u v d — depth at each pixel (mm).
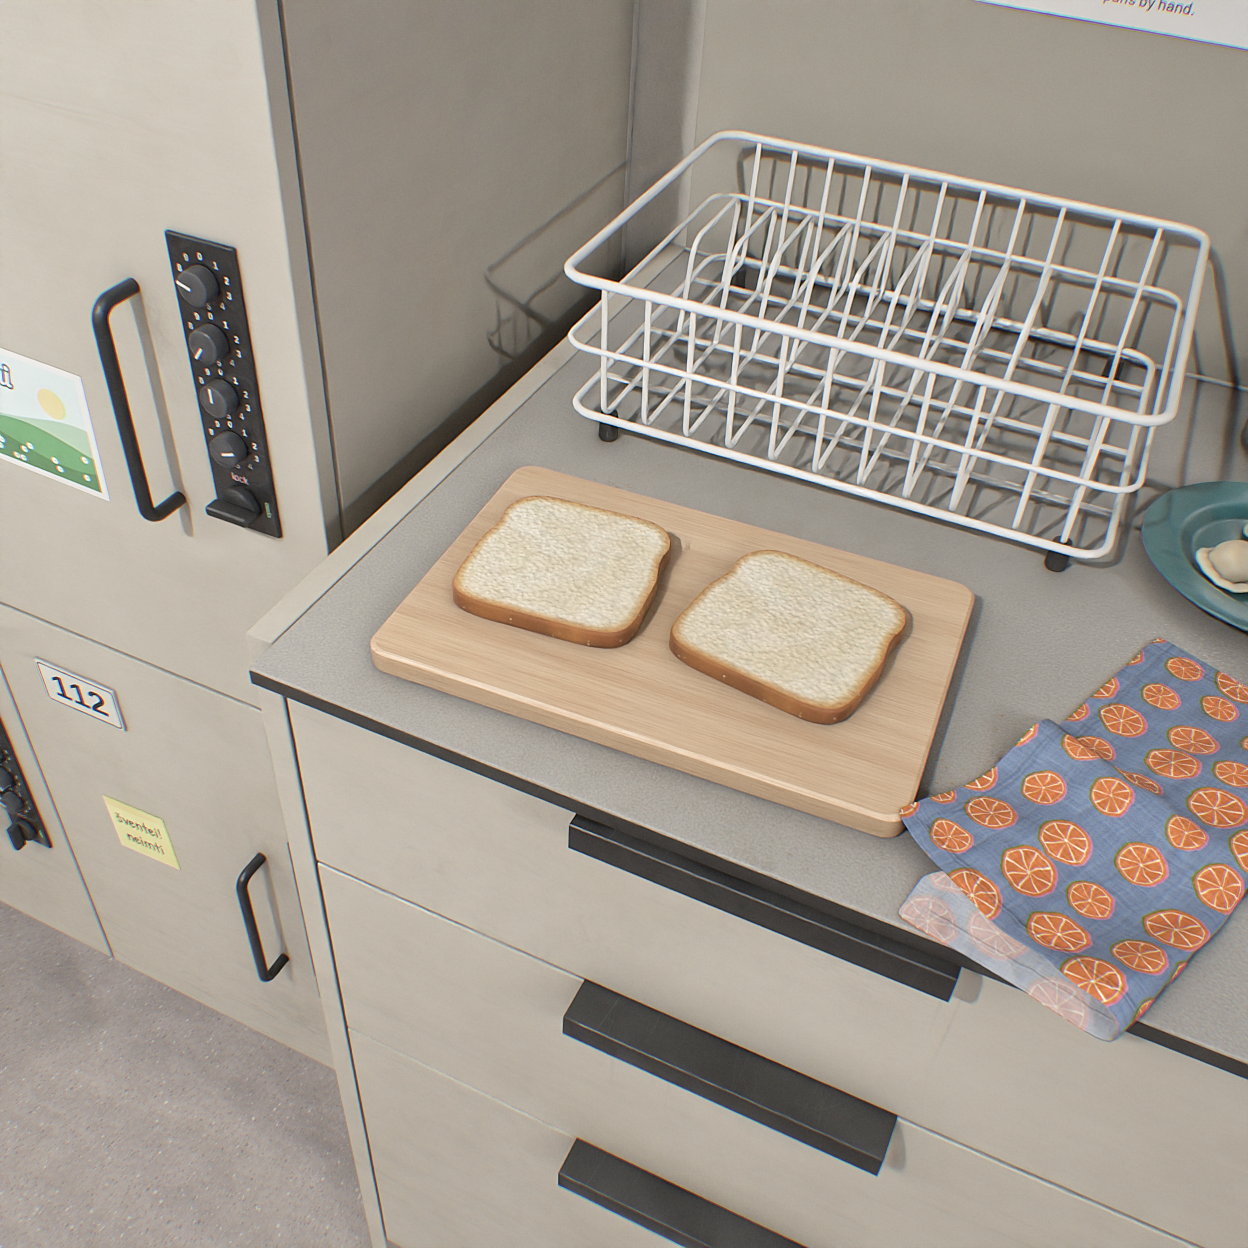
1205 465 881
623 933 716
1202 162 884
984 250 958
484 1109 939
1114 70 874
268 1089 1442
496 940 786
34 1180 1348
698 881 608
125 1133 1393
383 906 819
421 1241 1178
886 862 600
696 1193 871
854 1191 777
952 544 796
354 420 810
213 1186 1354
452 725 655
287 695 679
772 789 618
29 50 688
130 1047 1472
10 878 1438
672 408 903
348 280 754
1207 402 949
